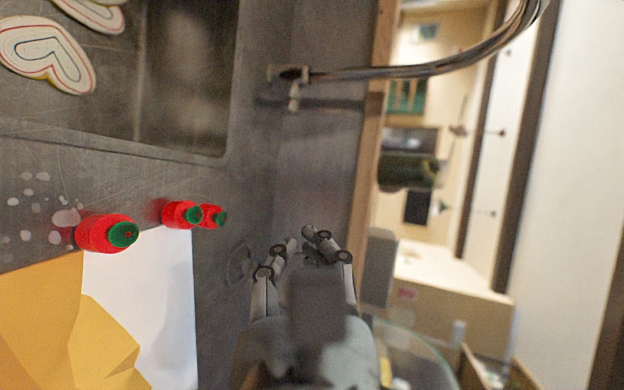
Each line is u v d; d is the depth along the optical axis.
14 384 0.150
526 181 2.462
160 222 0.241
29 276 0.150
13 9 0.245
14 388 0.150
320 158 0.467
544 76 2.387
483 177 3.531
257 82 0.379
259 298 0.147
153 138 0.377
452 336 2.592
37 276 0.153
